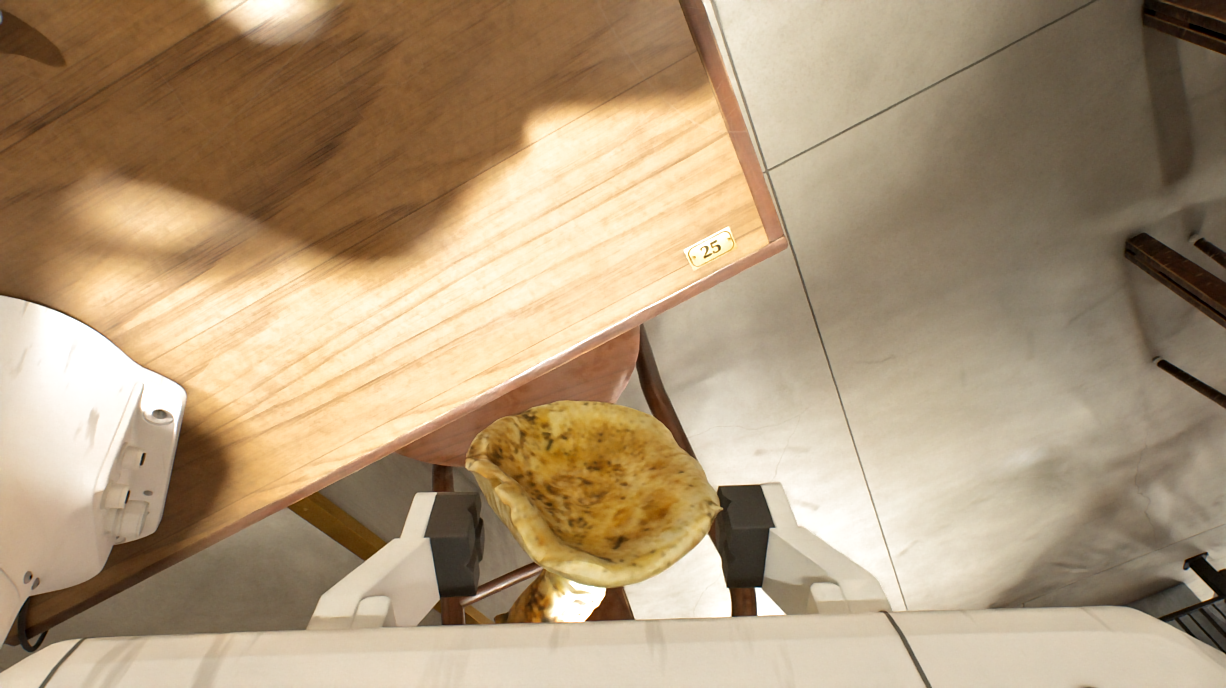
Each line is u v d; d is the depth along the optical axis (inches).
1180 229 65.71
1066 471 90.07
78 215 14.75
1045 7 48.61
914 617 4.66
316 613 5.10
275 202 15.44
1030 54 50.67
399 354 18.79
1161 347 77.07
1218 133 59.23
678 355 62.29
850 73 48.61
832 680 4.22
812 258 58.47
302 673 4.31
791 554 5.74
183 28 13.01
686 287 19.43
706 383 65.34
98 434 15.59
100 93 13.41
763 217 18.46
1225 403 71.04
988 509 92.13
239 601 47.63
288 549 45.31
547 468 6.95
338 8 13.32
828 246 58.01
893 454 79.32
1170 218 64.50
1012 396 77.08
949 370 71.82
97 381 16.09
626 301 19.28
